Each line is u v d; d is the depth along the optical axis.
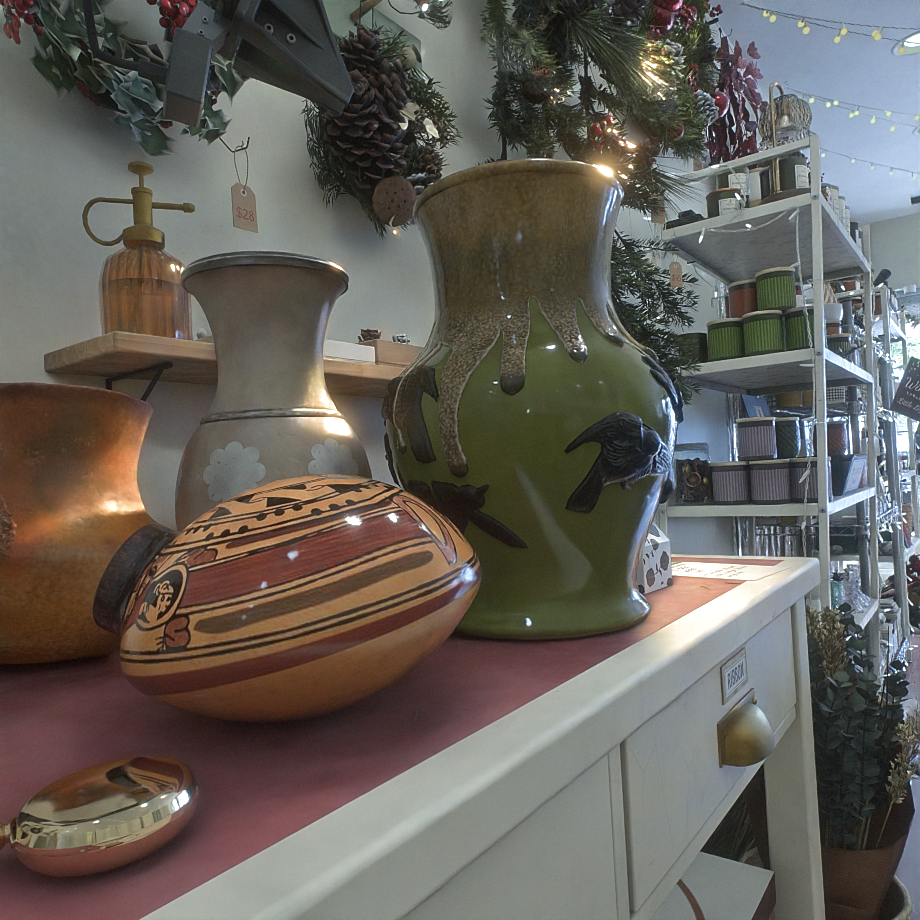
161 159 0.775
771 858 0.774
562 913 0.347
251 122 0.875
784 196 1.541
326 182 0.926
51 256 0.677
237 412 0.475
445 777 0.271
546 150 1.179
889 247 4.867
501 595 0.487
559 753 0.315
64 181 0.691
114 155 0.733
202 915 0.192
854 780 0.805
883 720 0.926
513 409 0.447
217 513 0.324
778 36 2.676
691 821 0.491
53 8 0.624
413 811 0.245
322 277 0.497
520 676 0.398
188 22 0.448
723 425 2.347
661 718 0.459
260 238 0.876
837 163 3.880
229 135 0.848
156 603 0.298
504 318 0.485
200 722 0.350
